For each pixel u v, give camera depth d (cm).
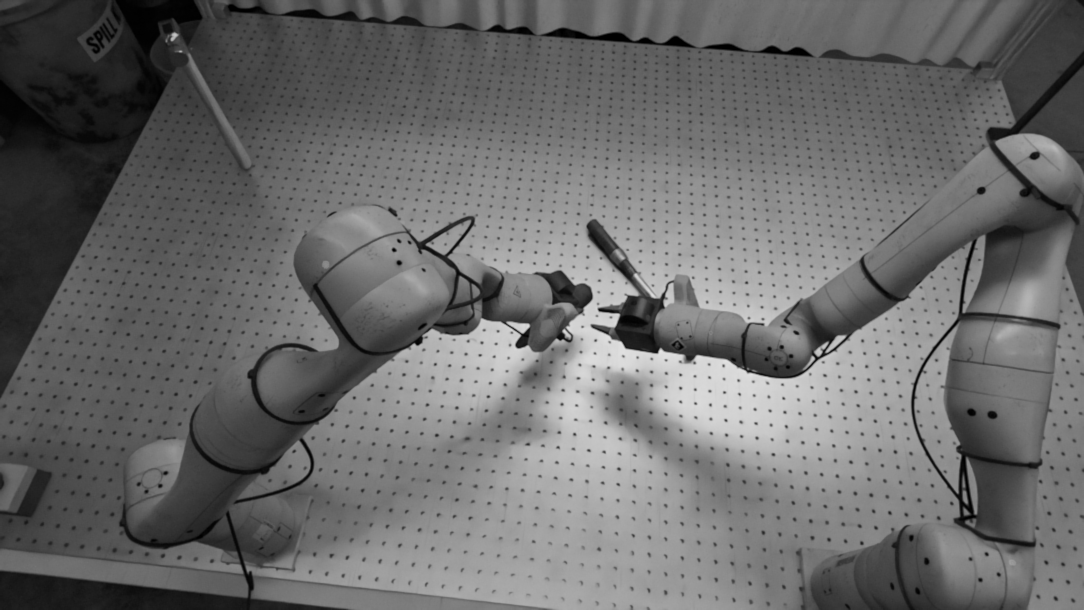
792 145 135.3
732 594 93.5
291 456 102.4
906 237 71.3
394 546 96.1
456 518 98.1
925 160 133.7
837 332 78.8
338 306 45.4
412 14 152.6
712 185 129.9
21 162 223.1
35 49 190.0
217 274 118.5
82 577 93.8
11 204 214.4
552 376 109.5
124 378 108.4
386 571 94.4
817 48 146.6
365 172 130.5
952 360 68.5
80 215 212.5
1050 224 66.2
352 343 45.8
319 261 45.3
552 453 103.1
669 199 128.1
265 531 86.0
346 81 142.9
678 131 136.8
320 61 145.8
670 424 105.7
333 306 45.6
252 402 53.1
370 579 93.9
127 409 105.8
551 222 125.7
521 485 100.6
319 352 54.2
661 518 98.5
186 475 60.0
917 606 67.5
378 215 47.2
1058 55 255.5
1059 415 107.2
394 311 44.9
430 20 150.6
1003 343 64.0
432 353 111.3
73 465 101.3
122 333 112.5
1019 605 63.2
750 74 145.4
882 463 103.0
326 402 53.1
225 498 64.1
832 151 135.2
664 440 104.4
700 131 136.9
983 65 143.8
